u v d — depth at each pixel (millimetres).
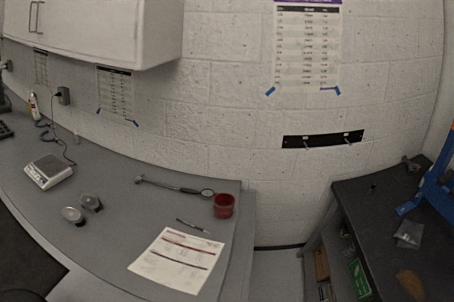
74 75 893
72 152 676
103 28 510
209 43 785
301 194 650
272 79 731
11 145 433
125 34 496
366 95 658
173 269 168
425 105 575
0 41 1127
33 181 315
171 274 141
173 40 701
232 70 762
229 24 778
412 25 639
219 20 786
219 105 757
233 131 738
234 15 778
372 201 363
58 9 554
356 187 502
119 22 502
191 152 757
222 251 282
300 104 706
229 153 731
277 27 745
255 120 729
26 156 442
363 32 686
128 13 499
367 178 534
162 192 580
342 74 687
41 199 245
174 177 698
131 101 819
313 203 628
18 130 600
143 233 321
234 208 516
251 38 760
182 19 792
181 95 786
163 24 616
